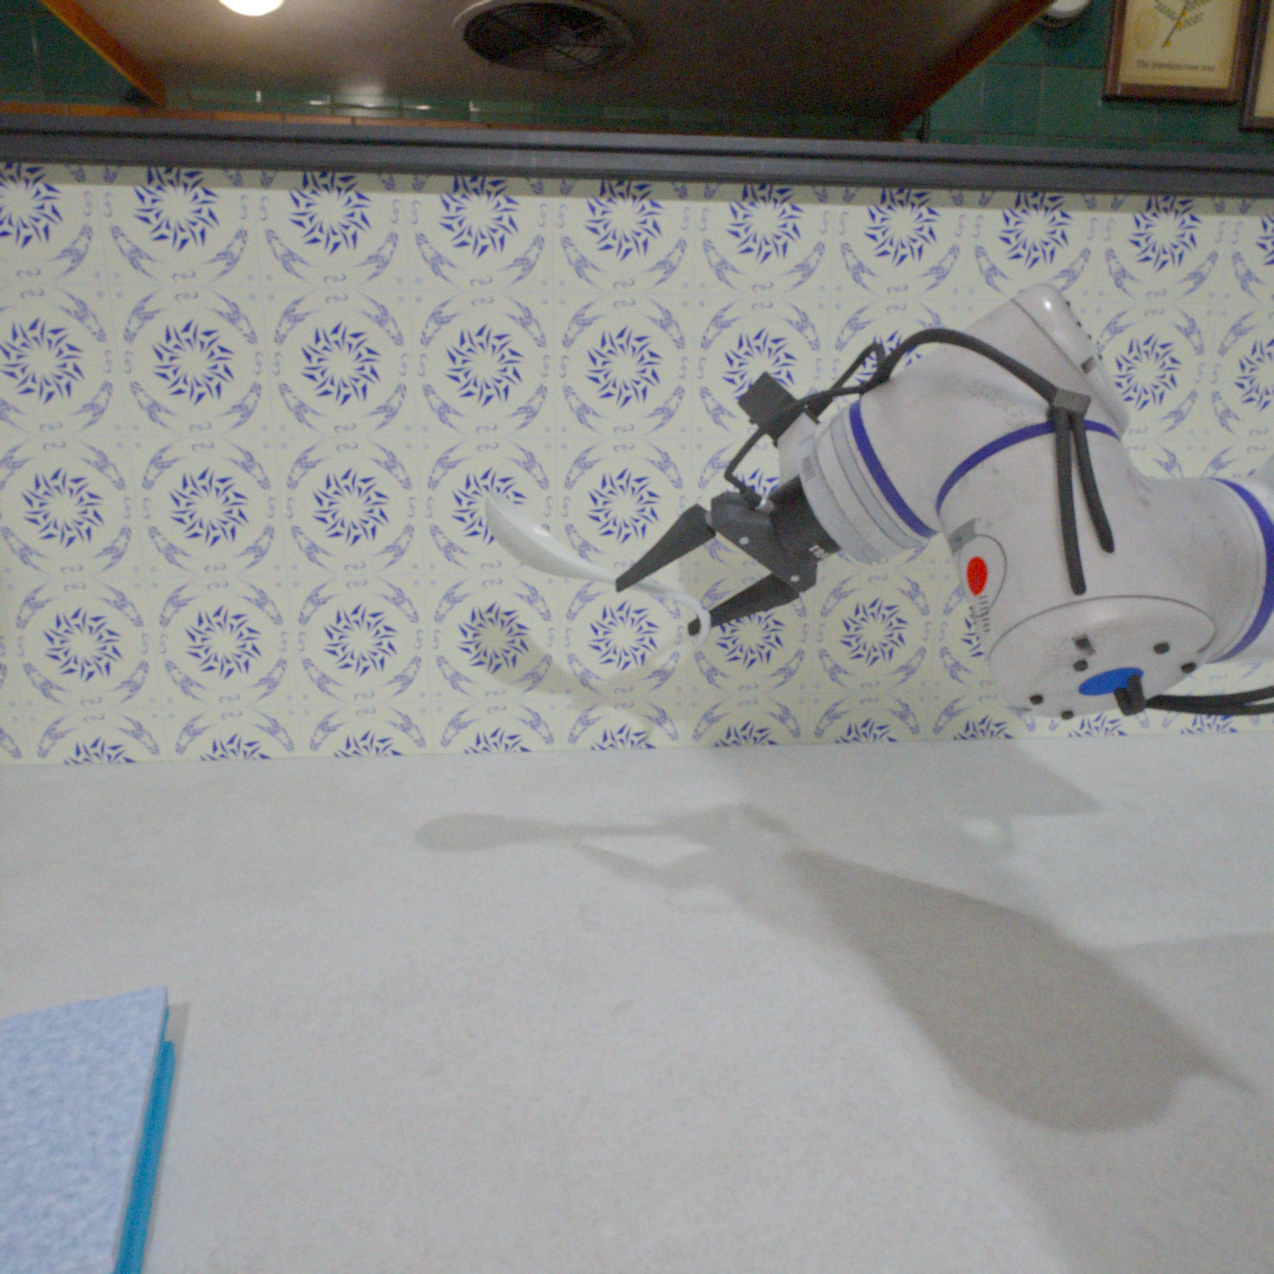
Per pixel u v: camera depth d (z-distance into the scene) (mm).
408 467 818
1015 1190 373
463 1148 394
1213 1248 347
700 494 848
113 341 771
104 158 719
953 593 894
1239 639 429
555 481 833
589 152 749
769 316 815
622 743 900
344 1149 394
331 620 845
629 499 843
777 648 891
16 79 1257
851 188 796
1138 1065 448
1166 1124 410
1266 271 846
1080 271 831
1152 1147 396
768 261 804
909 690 914
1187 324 851
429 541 836
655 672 886
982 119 1414
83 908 594
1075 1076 440
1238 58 1421
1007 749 904
